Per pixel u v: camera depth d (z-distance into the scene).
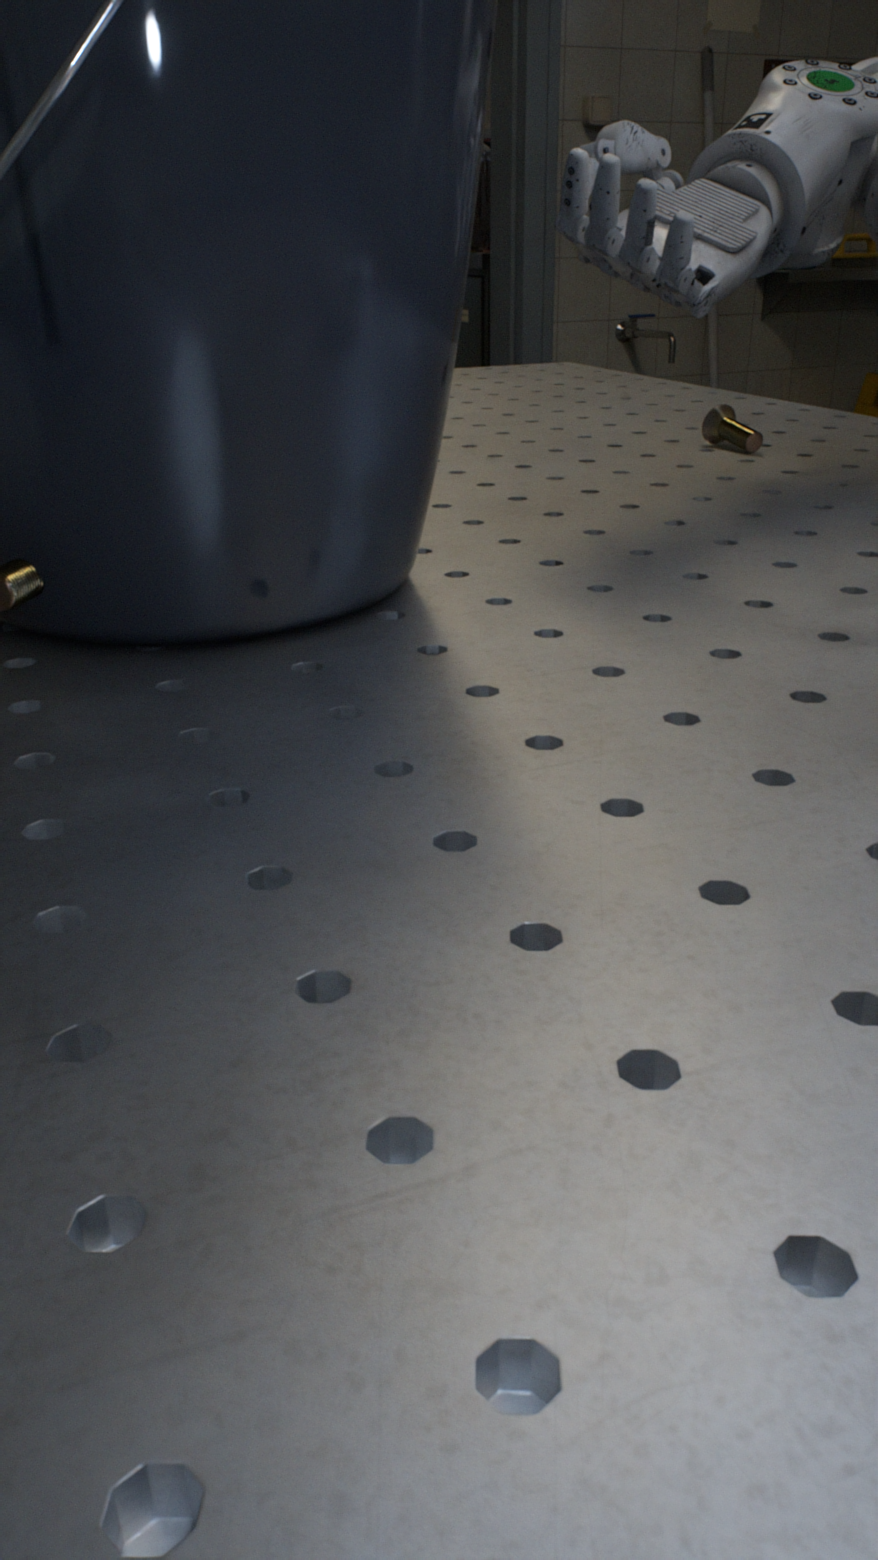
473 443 0.915
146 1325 0.170
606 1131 0.206
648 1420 0.155
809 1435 0.153
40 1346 0.167
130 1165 0.200
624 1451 0.151
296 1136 0.206
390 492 0.461
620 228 0.620
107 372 0.383
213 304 0.377
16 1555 0.141
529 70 2.635
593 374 1.373
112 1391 0.161
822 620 0.478
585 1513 0.144
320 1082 0.219
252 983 0.249
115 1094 0.217
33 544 0.428
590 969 0.252
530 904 0.277
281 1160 0.201
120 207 0.356
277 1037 0.232
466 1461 0.151
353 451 0.433
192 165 0.354
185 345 0.382
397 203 0.398
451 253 0.438
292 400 0.406
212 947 0.262
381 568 0.481
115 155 0.349
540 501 0.706
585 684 0.414
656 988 0.245
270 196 0.367
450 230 0.431
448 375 0.477
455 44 0.395
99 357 0.381
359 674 0.427
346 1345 0.167
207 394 0.393
